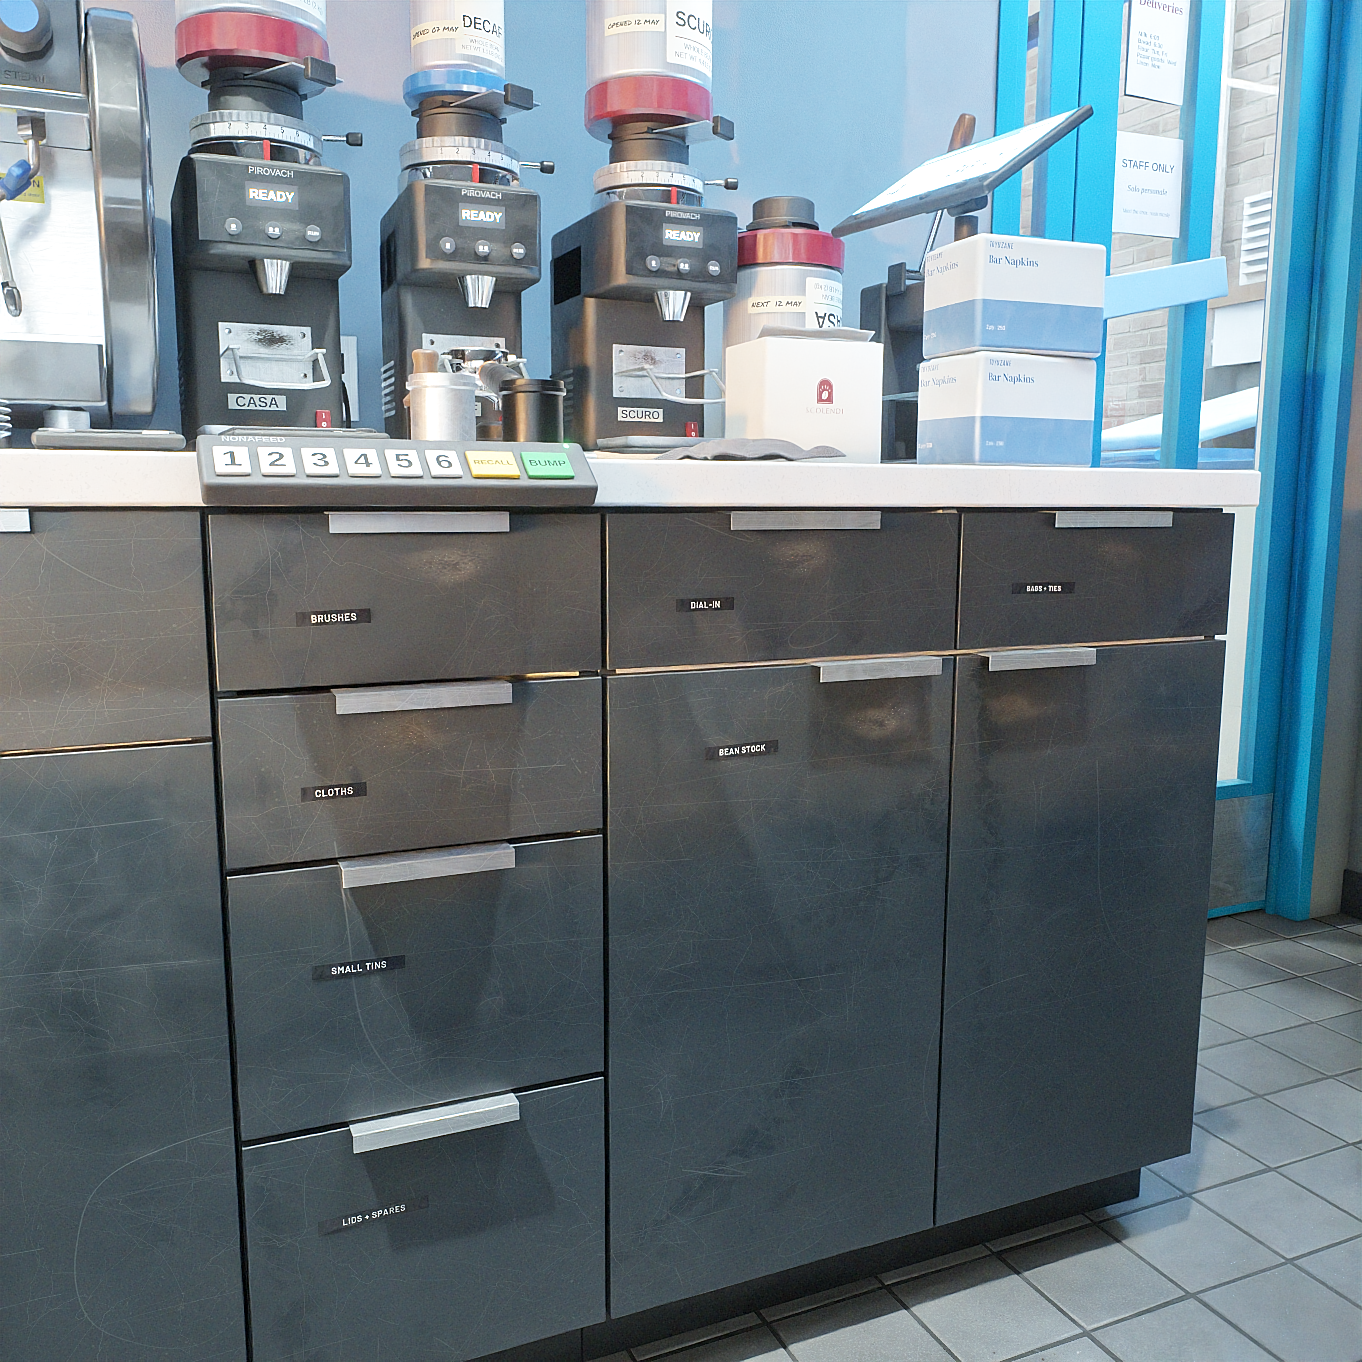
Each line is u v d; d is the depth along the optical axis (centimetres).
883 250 201.4
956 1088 134.0
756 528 112.8
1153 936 143.2
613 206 144.5
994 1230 149.9
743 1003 121.3
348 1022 105.2
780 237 152.9
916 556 122.5
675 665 113.3
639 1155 118.8
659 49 145.2
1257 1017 215.4
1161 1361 129.0
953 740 127.7
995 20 204.3
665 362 158.5
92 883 95.3
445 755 105.5
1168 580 136.7
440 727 105.0
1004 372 124.2
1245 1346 131.3
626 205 143.3
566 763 110.2
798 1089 125.4
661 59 145.4
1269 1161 168.3
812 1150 127.2
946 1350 131.0
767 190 191.6
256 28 126.9
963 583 125.3
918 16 198.3
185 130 157.5
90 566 92.3
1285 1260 146.6
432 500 94.3
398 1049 107.3
